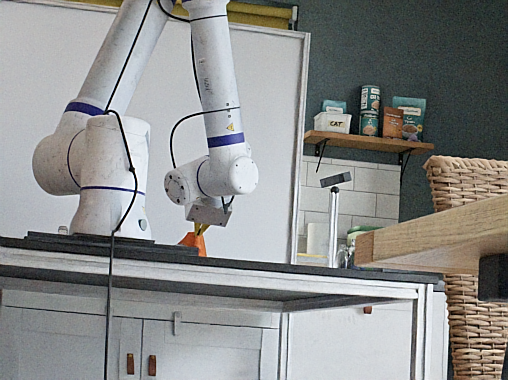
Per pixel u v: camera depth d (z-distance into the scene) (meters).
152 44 3.117
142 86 4.102
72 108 2.944
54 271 3.343
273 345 4.257
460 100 5.354
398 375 4.438
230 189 3.151
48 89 3.961
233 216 4.174
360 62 5.191
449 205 2.068
